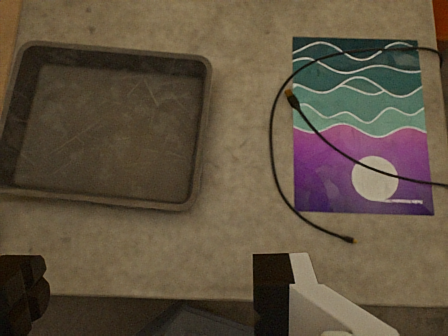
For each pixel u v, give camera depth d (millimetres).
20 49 590
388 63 639
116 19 660
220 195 586
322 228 570
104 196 551
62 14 662
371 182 591
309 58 641
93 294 552
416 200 584
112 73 630
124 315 1352
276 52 645
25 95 600
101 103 618
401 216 579
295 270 92
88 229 574
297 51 644
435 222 577
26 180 588
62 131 607
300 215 574
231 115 618
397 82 631
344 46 647
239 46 647
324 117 616
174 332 1200
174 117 612
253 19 660
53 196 535
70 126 609
